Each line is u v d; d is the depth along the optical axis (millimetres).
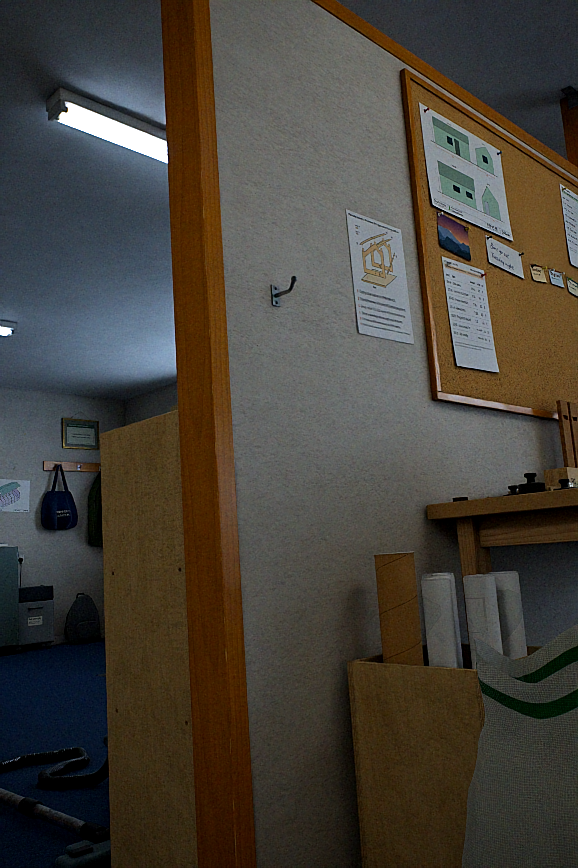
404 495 1731
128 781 1518
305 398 1551
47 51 2558
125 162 3291
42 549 7052
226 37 1560
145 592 1519
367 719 1429
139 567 1540
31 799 2054
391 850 1370
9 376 6713
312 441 1545
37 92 2772
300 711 1403
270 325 1513
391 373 1772
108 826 1966
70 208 3676
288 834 1337
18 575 6853
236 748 1283
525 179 2424
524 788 980
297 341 1562
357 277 1737
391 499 1695
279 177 1605
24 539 6946
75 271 4454
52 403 7363
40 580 6990
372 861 1399
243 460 1405
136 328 5596
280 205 1593
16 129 2994
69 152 3184
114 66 2657
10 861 1770
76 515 7242
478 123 2257
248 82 1585
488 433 2034
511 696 1015
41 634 6599
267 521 1422
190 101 1484
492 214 2219
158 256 4317
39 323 5340
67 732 3145
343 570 1547
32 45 2524
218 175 1474
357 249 1754
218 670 1311
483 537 1723
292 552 1455
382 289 1798
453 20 2537
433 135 2059
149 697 1486
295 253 1602
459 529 1744
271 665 1372
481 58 2745
